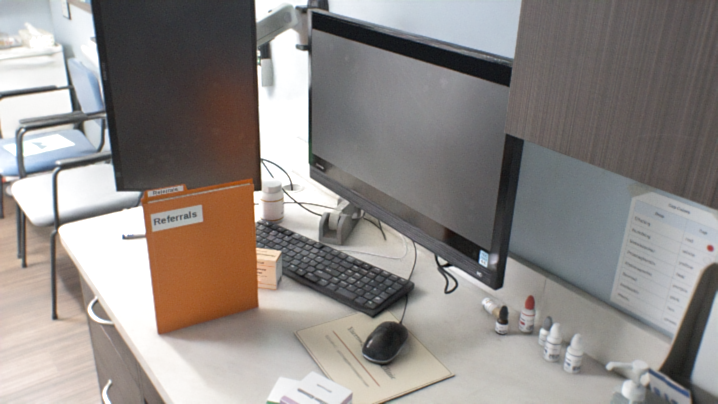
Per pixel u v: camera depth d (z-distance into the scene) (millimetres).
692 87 569
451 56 1006
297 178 1807
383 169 1219
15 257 3118
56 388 2304
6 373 2367
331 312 1223
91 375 2372
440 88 1043
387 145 1192
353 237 1499
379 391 1023
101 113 3091
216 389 1022
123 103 1369
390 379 1049
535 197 1173
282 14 1531
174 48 1329
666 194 967
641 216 1008
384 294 1247
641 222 1011
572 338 1149
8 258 3108
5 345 2513
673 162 599
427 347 1135
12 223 3436
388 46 1124
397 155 1174
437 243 1143
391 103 1154
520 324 1187
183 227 1088
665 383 862
